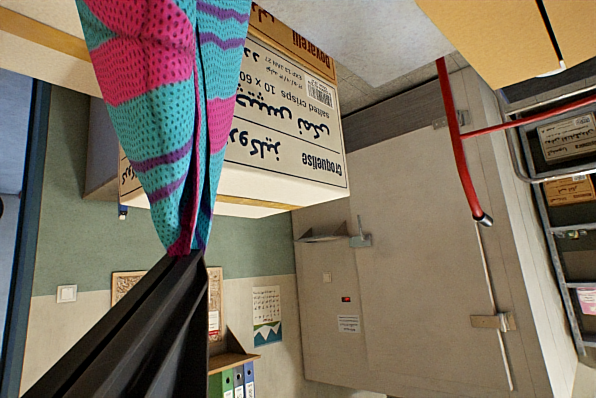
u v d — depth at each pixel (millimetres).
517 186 2460
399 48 610
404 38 584
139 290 83
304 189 618
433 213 2170
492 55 432
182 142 97
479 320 1915
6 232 4056
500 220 1966
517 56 437
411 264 2229
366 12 517
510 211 2003
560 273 2646
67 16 434
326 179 643
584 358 2842
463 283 2003
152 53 85
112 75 99
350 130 2684
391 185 2392
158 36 84
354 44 590
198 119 108
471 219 2014
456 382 2027
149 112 92
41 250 1661
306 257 2924
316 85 689
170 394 87
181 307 95
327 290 2736
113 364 57
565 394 1975
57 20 439
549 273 2731
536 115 791
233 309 2418
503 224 1954
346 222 2688
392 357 2243
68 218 1773
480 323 1911
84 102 1957
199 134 109
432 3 338
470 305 1965
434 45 610
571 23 376
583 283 2555
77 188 1834
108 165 1641
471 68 2174
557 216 3052
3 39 466
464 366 1952
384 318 2313
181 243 110
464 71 2201
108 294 1837
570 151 2789
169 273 93
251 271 2616
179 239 110
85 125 1934
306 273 2903
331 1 490
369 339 2369
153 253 2070
